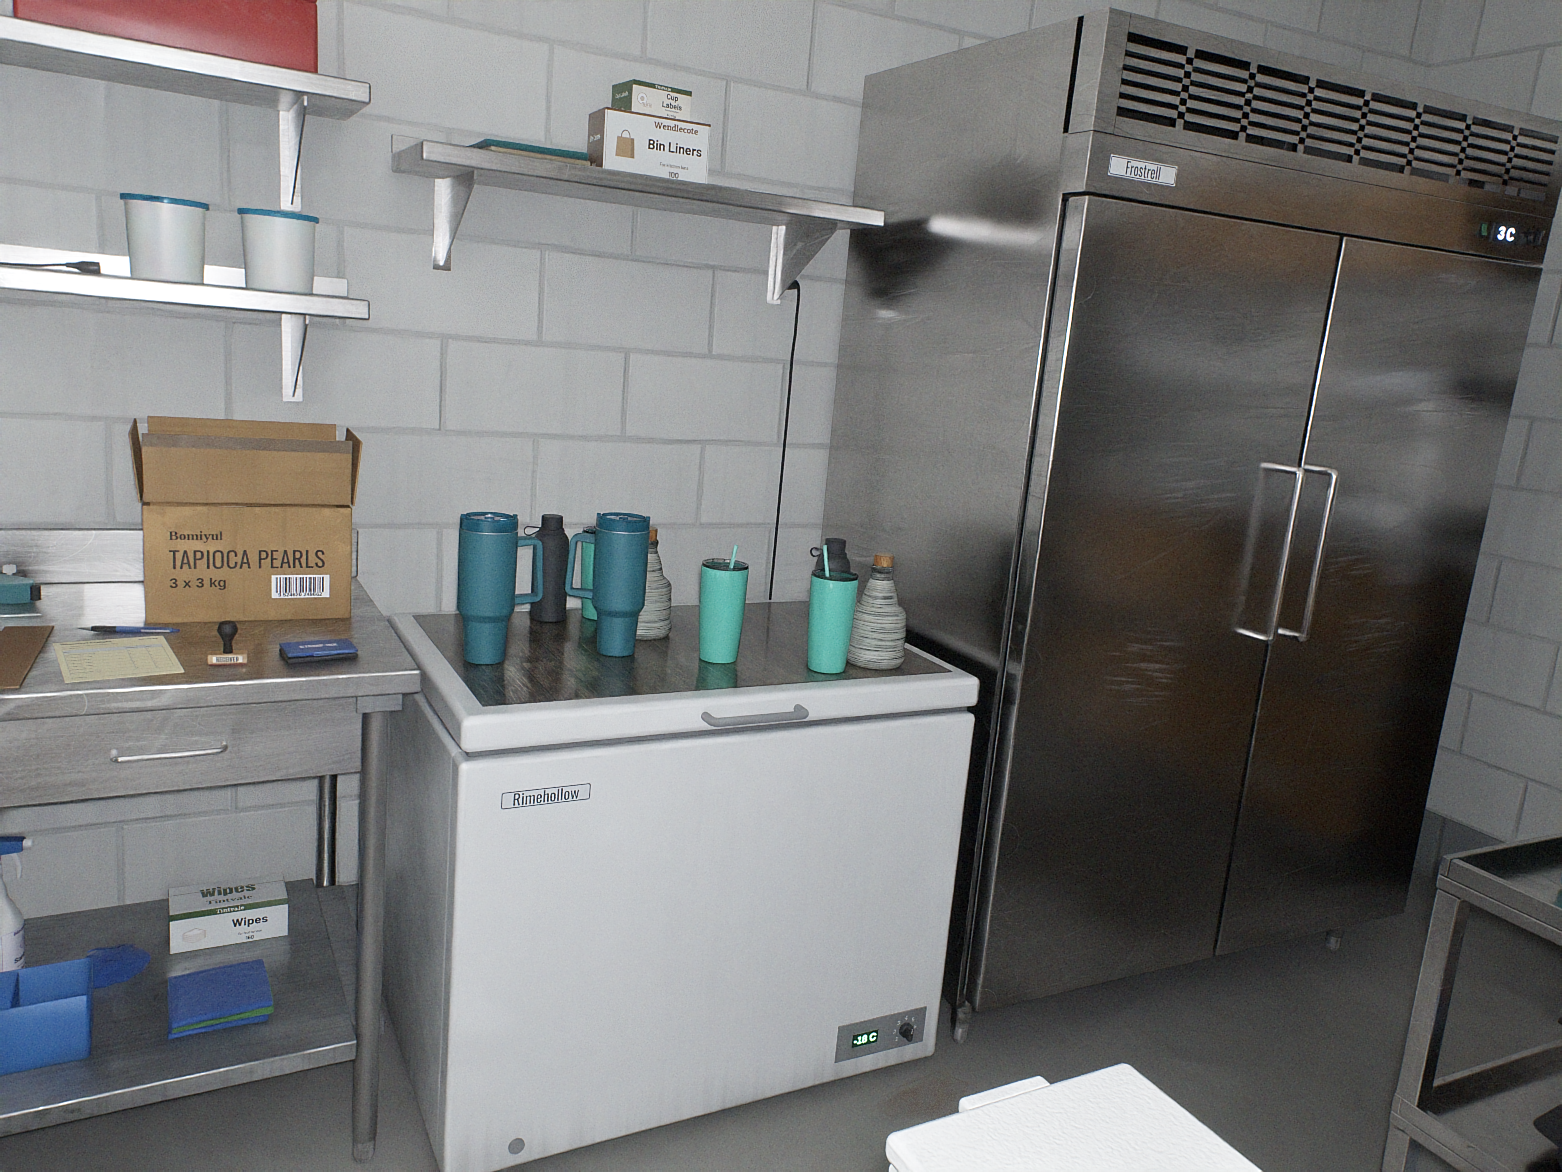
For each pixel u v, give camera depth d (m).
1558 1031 2.851
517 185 2.342
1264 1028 2.733
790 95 2.676
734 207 2.378
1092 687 2.346
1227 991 2.876
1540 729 3.358
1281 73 2.250
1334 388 2.477
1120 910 2.530
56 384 2.151
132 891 2.403
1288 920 2.812
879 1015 2.355
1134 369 2.212
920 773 2.267
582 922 1.994
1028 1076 2.468
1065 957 2.482
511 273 2.475
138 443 2.083
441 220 2.385
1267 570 2.508
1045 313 2.168
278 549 2.050
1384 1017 2.832
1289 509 2.441
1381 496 2.625
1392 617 2.740
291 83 1.972
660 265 2.621
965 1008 2.534
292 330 2.279
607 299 2.582
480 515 2.077
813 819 2.172
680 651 2.271
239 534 2.018
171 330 2.214
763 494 2.869
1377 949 3.161
